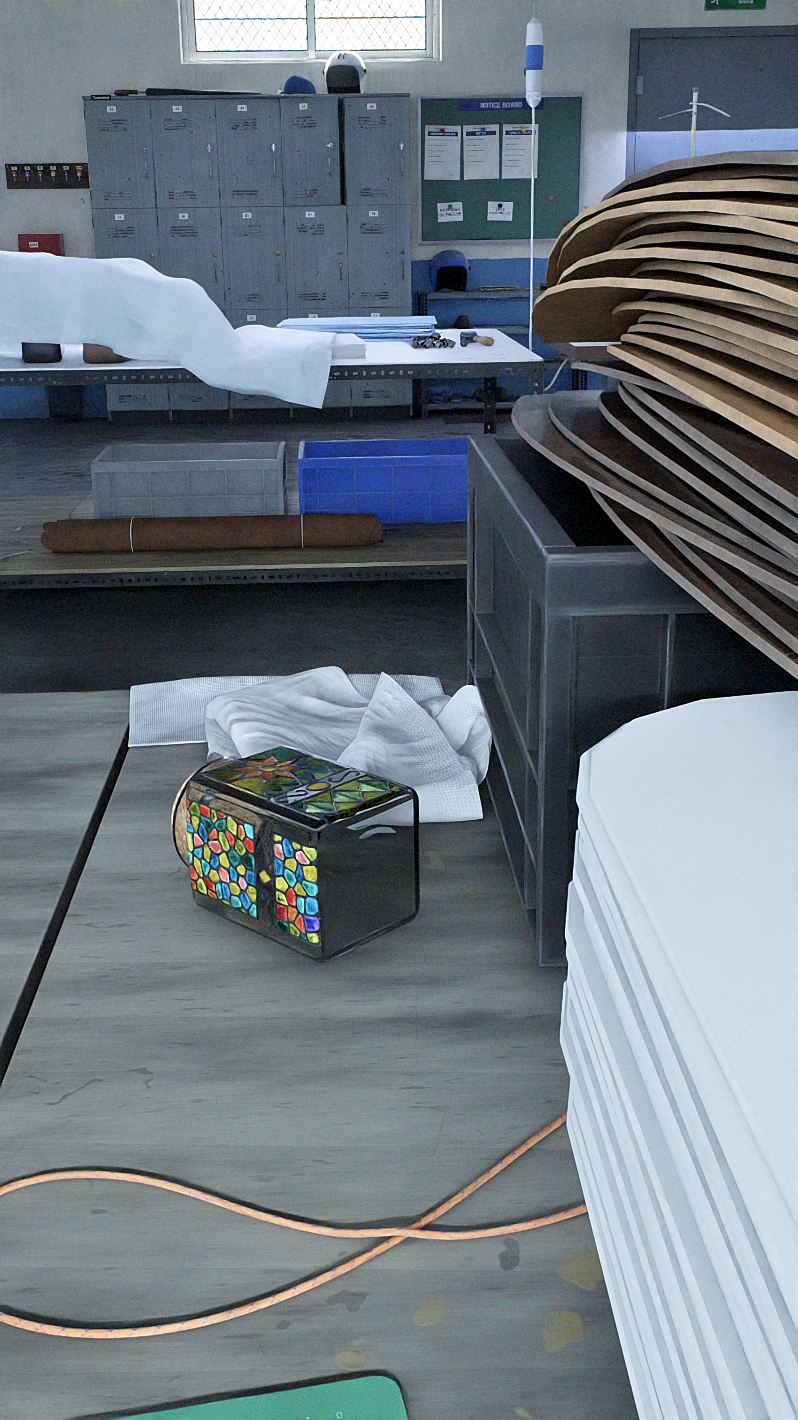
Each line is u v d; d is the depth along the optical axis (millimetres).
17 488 6637
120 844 910
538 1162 597
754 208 443
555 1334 506
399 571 4193
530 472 1042
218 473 4626
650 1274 317
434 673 3827
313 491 4655
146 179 8221
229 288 8419
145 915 815
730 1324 264
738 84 8627
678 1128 290
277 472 4624
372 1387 481
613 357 4411
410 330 4687
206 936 790
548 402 1031
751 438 503
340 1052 678
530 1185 583
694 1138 279
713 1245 268
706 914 327
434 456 4623
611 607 679
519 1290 526
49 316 4015
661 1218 306
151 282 4007
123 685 3769
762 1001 291
